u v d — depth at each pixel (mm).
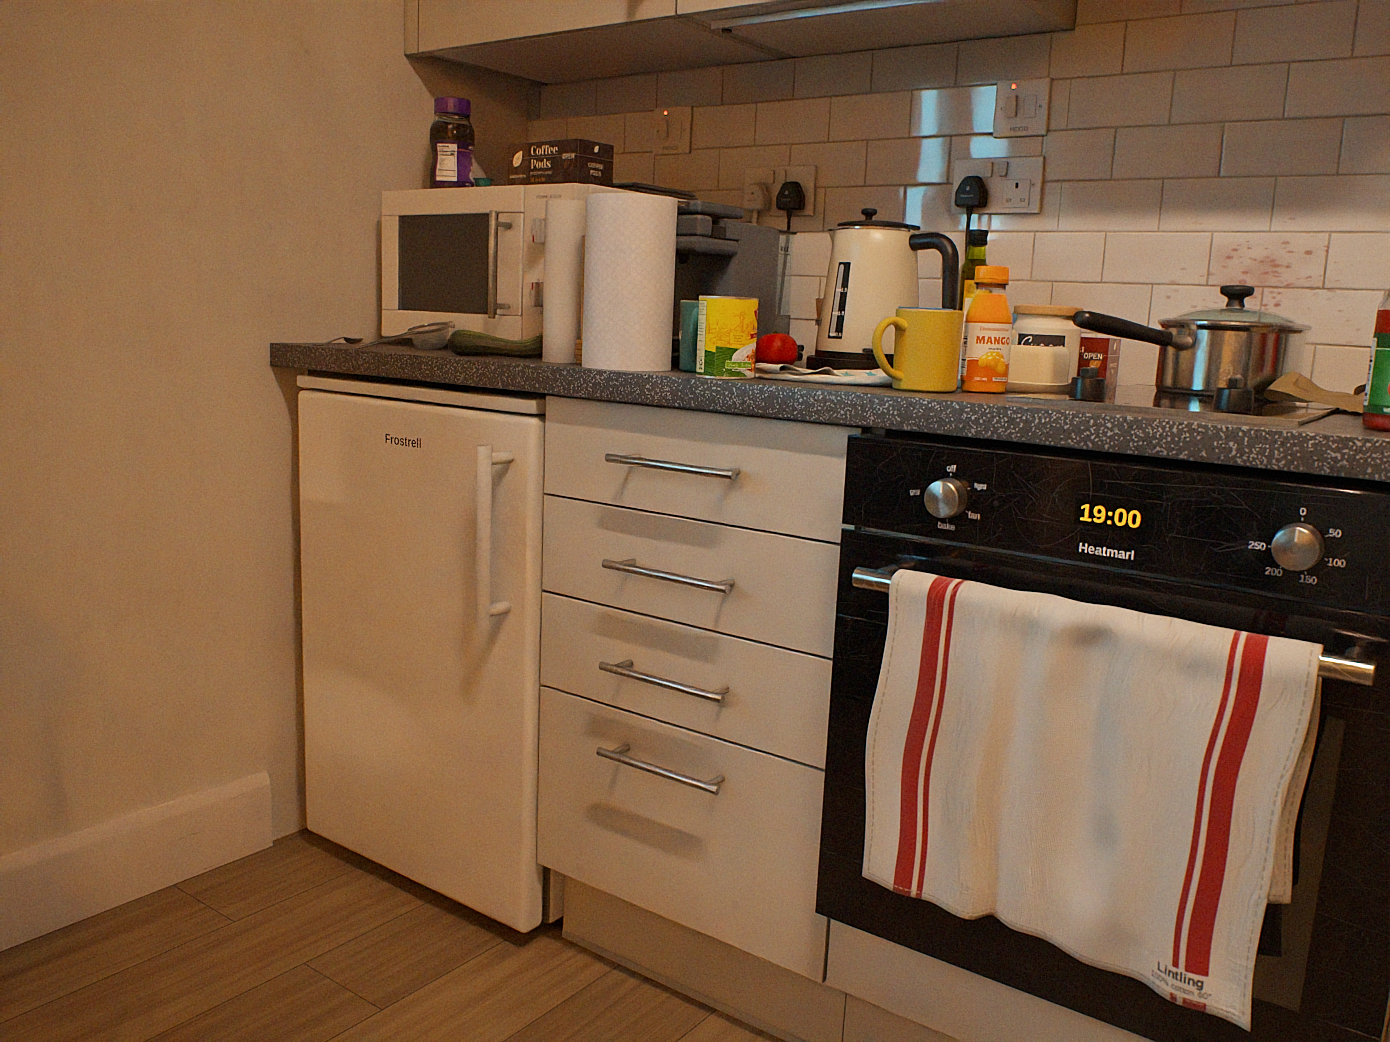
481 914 1881
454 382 1697
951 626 1183
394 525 1823
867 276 1652
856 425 1315
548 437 1626
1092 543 1149
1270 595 1098
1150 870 1085
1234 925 1049
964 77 1812
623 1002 1658
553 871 1794
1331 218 1537
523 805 1726
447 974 1708
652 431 1515
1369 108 1495
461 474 1717
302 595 1993
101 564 1772
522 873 1746
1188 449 1106
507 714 1721
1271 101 1562
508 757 1731
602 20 1815
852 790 1350
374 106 2058
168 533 1855
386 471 1819
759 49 1936
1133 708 1073
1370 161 1502
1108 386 1638
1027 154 1768
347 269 2062
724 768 1511
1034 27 1706
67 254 1666
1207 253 1634
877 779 1255
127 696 1836
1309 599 1078
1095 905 1122
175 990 1634
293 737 2109
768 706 1458
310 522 1953
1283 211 1570
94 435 1736
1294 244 1567
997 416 1215
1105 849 1113
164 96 1748
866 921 1360
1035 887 1168
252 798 2033
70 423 1704
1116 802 1095
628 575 1569
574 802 1682
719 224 1709
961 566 1236
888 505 1278
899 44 1855
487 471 1608
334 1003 1624
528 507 1645
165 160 1764
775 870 1482
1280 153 1563
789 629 1425
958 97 1821
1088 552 1153
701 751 1531
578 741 1663
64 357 1683
